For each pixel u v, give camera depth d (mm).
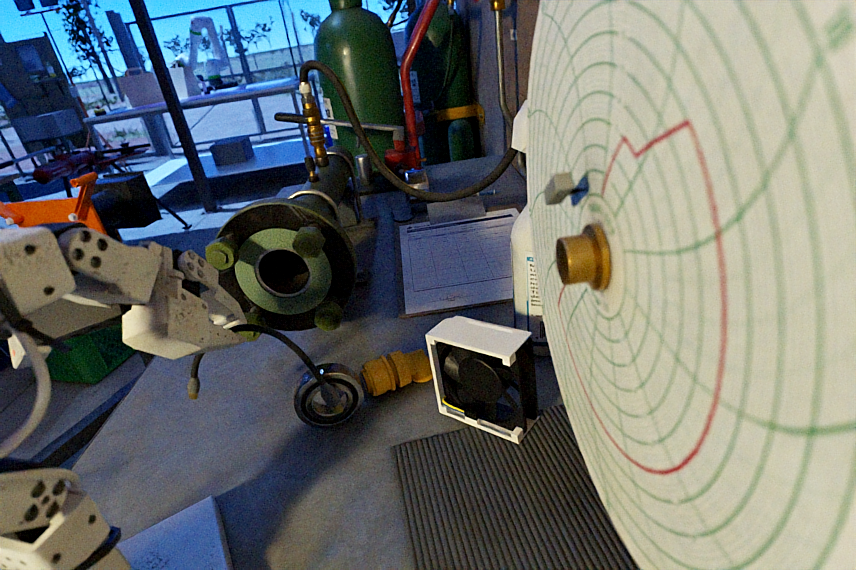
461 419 413
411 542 322
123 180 1494
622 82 164
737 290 116
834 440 93
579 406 277
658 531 186
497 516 330
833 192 85
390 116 1323
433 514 338
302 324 530
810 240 92
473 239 747
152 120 7058
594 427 253
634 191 166
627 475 212
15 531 221
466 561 306
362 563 319
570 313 269
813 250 91
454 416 418
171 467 421
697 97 122
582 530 313
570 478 348
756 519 121
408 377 454
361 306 622
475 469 367
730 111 110
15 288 208
